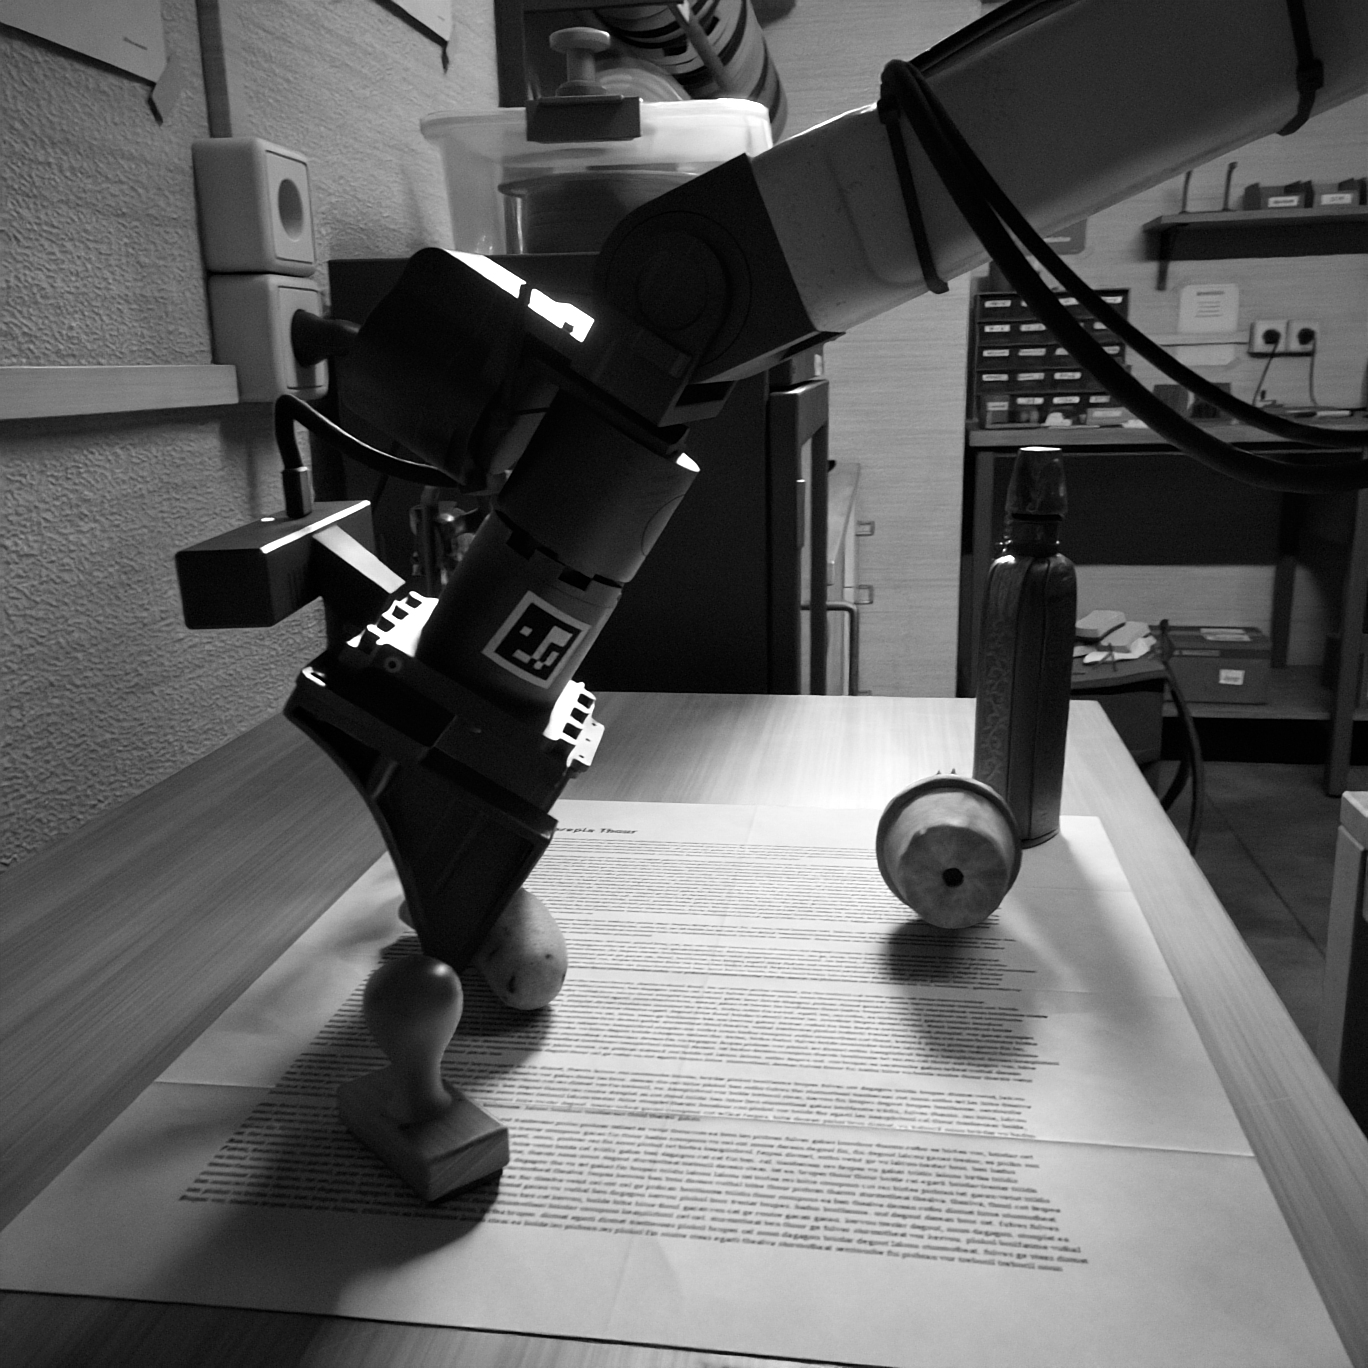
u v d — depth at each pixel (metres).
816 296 0.411
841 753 0.801
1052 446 3.202
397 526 1.069
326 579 0.480
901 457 3.106
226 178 0.884
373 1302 0.341
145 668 0.836
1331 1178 0.386
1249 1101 0.425
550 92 1.800
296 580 0.458
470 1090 0.438
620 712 0.905
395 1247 0.362
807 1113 0.421
